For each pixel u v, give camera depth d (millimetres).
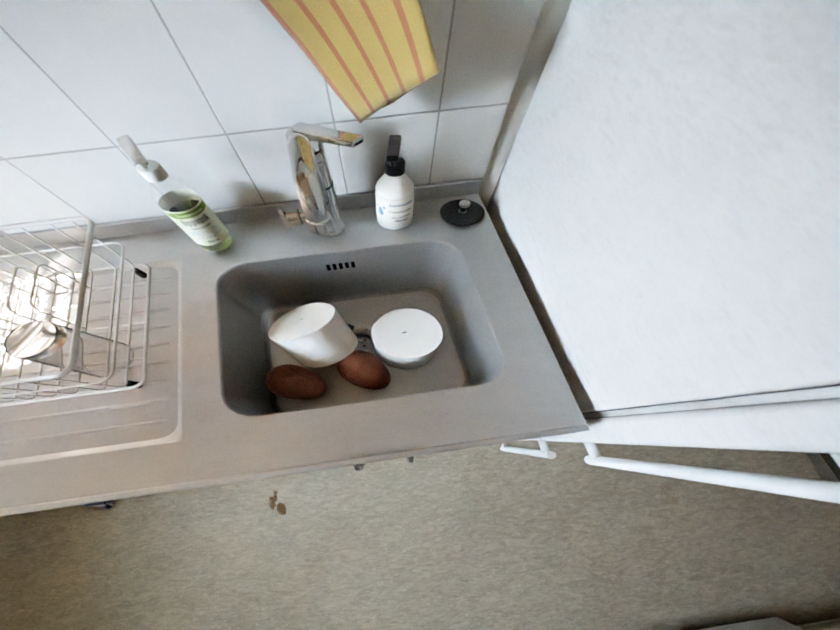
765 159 195
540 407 406
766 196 198
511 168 469
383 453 389
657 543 1114
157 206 479
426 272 600
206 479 381
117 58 301
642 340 314
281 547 1132
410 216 498
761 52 185
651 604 1050
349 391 586
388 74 304
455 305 579
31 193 428
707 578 1073
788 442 217
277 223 526
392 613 1055
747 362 230
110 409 423
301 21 272
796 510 1142
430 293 656
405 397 414
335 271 556
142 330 465
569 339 430
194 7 275
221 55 310
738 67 197
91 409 421
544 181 403
